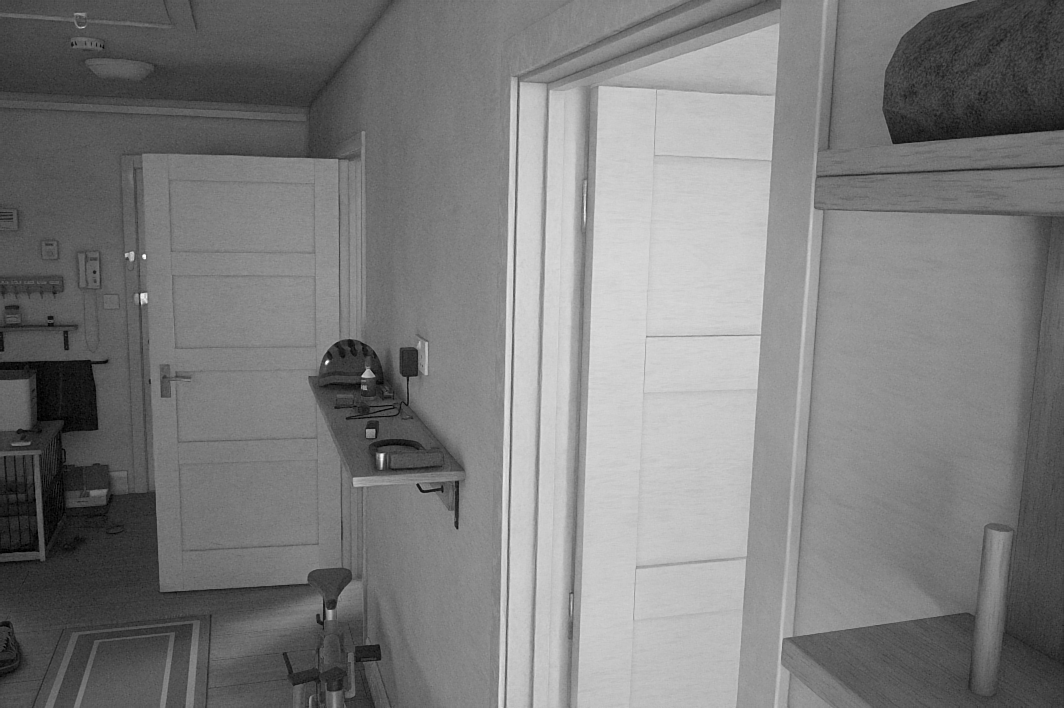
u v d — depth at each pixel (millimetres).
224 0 2759
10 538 4560
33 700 3322
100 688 3408
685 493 1714
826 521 762
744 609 864
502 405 1639
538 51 1400
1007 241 575
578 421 1674
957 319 618
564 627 1724
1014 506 575
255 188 4094
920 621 574
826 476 761
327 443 4328
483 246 1791
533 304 1607
